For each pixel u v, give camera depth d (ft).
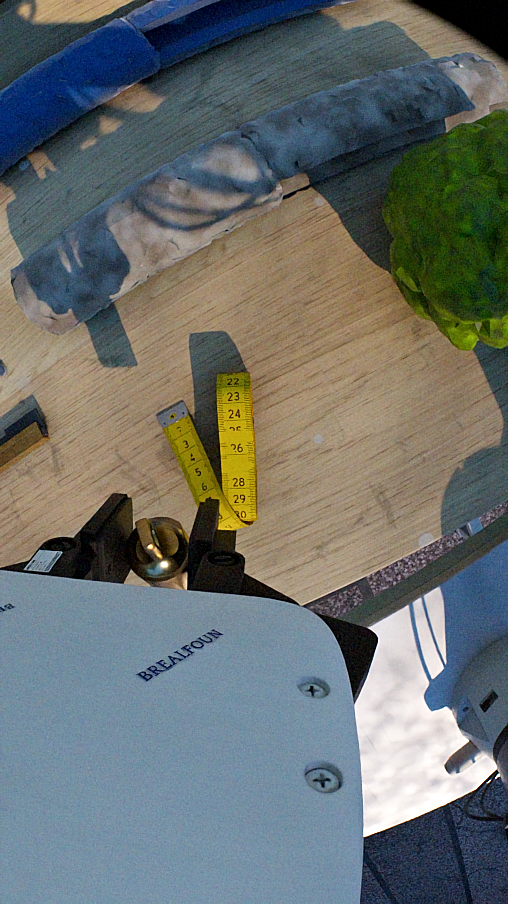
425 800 1.259
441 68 0.469
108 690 0.197
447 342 0.772
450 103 0.500
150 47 0.626
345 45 0.624
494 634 1.078
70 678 0.204
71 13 0.614
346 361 0.833
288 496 0.922
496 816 0.744
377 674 1.189
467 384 0.781
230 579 0.370
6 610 0.266
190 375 0.910
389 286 0.776
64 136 0.831
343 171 0.732
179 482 0.967
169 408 0.935
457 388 0.789
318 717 0.187
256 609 0.285
